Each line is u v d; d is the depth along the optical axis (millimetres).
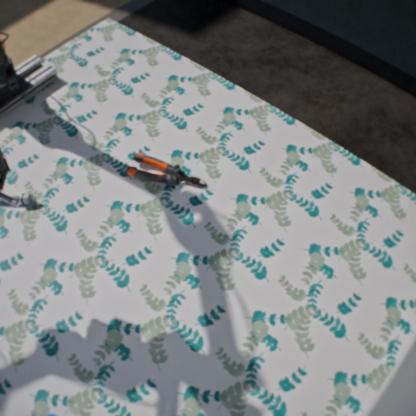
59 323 930
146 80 1346
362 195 1115
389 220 1074
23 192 1118
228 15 3071
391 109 2566
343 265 1008
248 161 1172
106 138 1216
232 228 1062
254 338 917
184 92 1315
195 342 912
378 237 1048
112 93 1315
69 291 972
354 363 882
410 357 771
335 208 1093
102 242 1040
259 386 861
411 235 1050
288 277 993
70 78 1357
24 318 934
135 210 1089
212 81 1343
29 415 818
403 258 1016
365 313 943
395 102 2602
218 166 1163
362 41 2645
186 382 866
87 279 988
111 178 1142
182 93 1313
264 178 1142
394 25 2415
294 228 1062
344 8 2574
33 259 1014
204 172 1152
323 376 869
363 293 969
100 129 1235
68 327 926
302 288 978
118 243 1039
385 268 1002
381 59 2634
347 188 1127
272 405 839
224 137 1218
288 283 985
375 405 765
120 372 876
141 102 1293
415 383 600
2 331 915
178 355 897
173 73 1363
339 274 996
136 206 1095
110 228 1061
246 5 3079
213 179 1140
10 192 1118
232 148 1196
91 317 940
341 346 903
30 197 1083
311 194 1116
